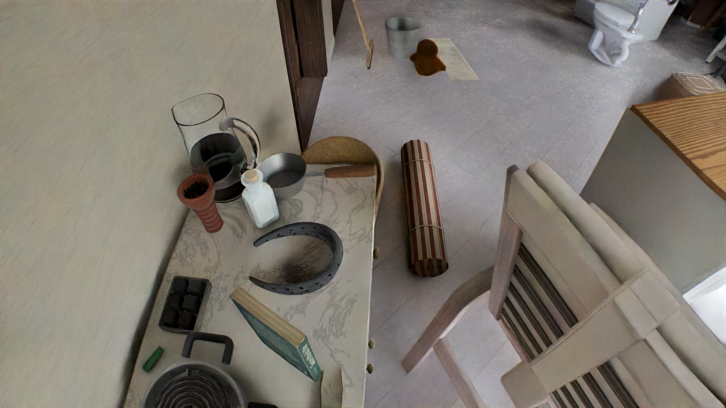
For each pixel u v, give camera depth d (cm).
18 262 35.4
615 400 50.9
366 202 77.0
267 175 80.6
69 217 44.2
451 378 106.6
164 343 58.5
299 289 61.5
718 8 331.7
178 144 74.8
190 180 66.8
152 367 55.3
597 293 40.7
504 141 214.5
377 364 137.3
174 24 67.1
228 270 67.7
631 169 118.7
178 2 67.0
